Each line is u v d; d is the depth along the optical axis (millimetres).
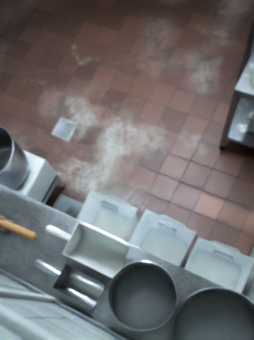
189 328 842
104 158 2593
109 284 852
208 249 1761
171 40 2731
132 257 923
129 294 901
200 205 2362
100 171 2574
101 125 2667
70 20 2979
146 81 2685
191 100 2569
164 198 2425
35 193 2244
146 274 894
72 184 2594
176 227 1733
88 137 2665
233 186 2351
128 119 2633
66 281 939
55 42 2954
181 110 2566
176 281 886
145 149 2547
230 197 2337
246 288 1743
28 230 927
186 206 2380
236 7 2687
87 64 2832
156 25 2793
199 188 2394
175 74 2648
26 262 980
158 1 2847
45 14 3050
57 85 2840
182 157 2474
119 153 2579
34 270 969
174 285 822
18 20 3097
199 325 849
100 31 2888
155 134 2560
